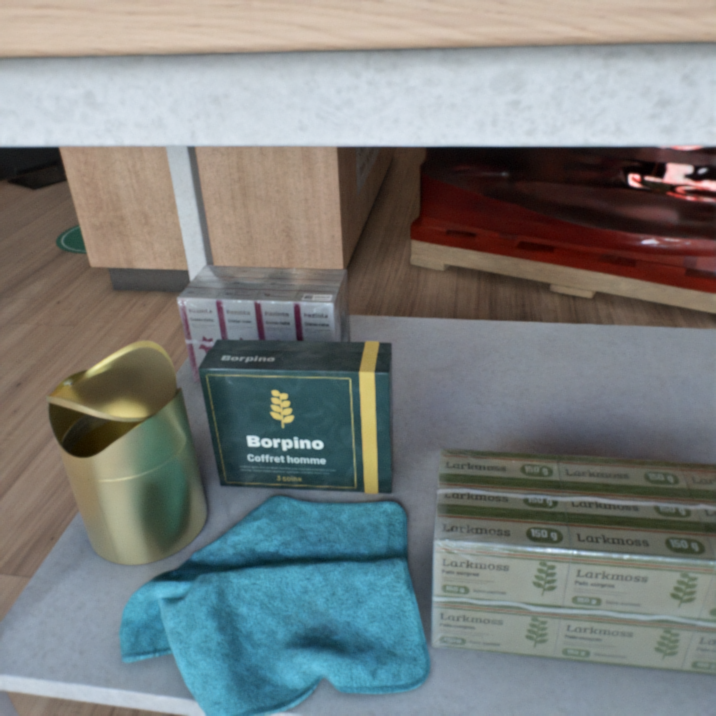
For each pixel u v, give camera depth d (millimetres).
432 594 620
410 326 1049
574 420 831
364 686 538
